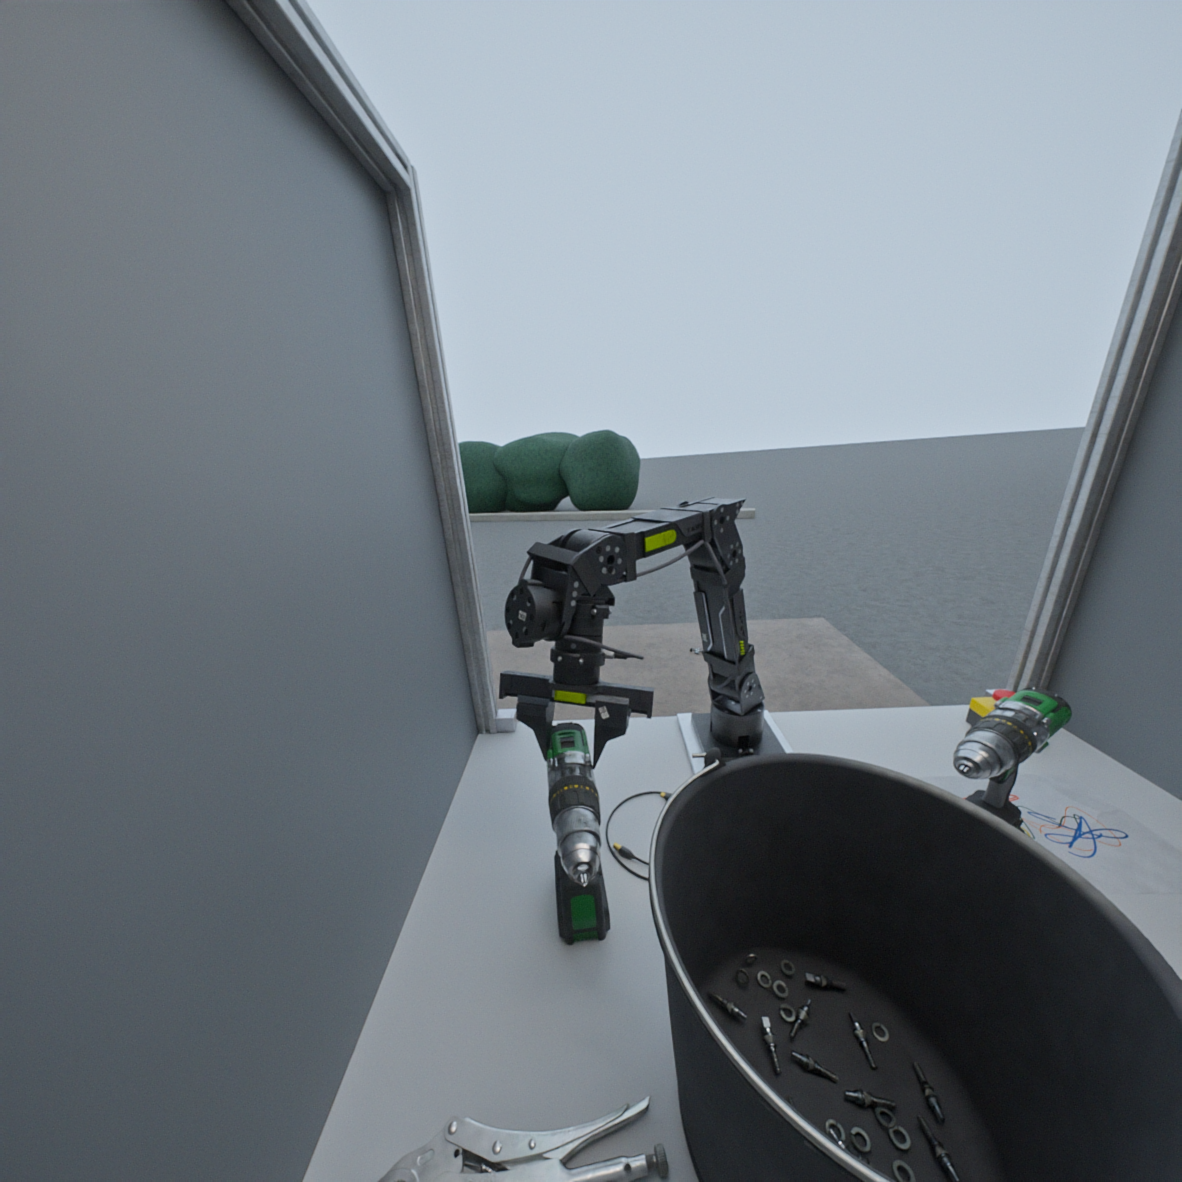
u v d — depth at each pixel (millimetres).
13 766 209
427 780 678
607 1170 360
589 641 496
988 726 522
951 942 390
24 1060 207
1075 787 709
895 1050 423
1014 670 893
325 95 471
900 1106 388
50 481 228
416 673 658
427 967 528
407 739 618
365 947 489
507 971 517
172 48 311
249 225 374
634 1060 435
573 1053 444
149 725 271
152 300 287
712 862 445
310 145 465
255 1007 339
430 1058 448
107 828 246
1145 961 257
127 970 252
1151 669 701
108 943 244
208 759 310
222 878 316
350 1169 382
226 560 334
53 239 235
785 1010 458
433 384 721
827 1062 418
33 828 215
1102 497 744
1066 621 820
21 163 223
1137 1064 252
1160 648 688
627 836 682
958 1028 391
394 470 621
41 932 216
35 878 214
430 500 750
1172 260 630
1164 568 678
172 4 313
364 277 565
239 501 349
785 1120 206
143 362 279
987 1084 365
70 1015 225
